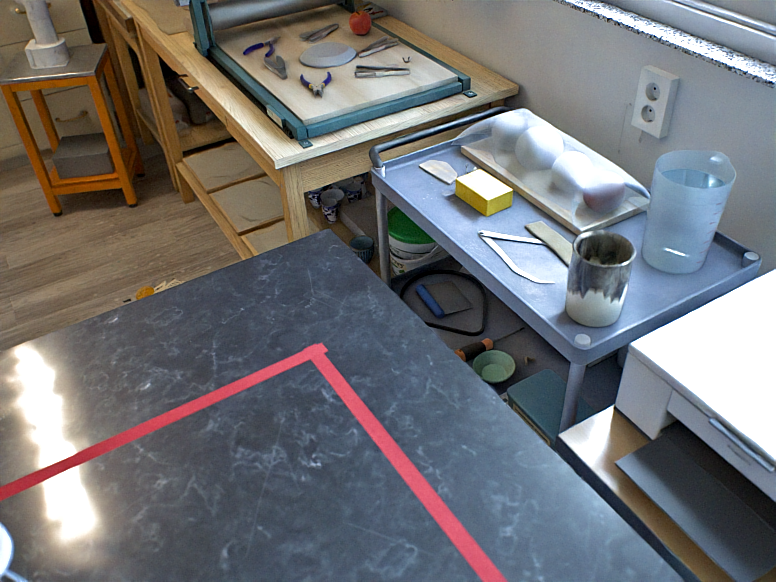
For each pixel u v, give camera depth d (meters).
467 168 1.648
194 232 2.939
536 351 1.666
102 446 1.086
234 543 0.951
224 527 0.970
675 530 1.008
